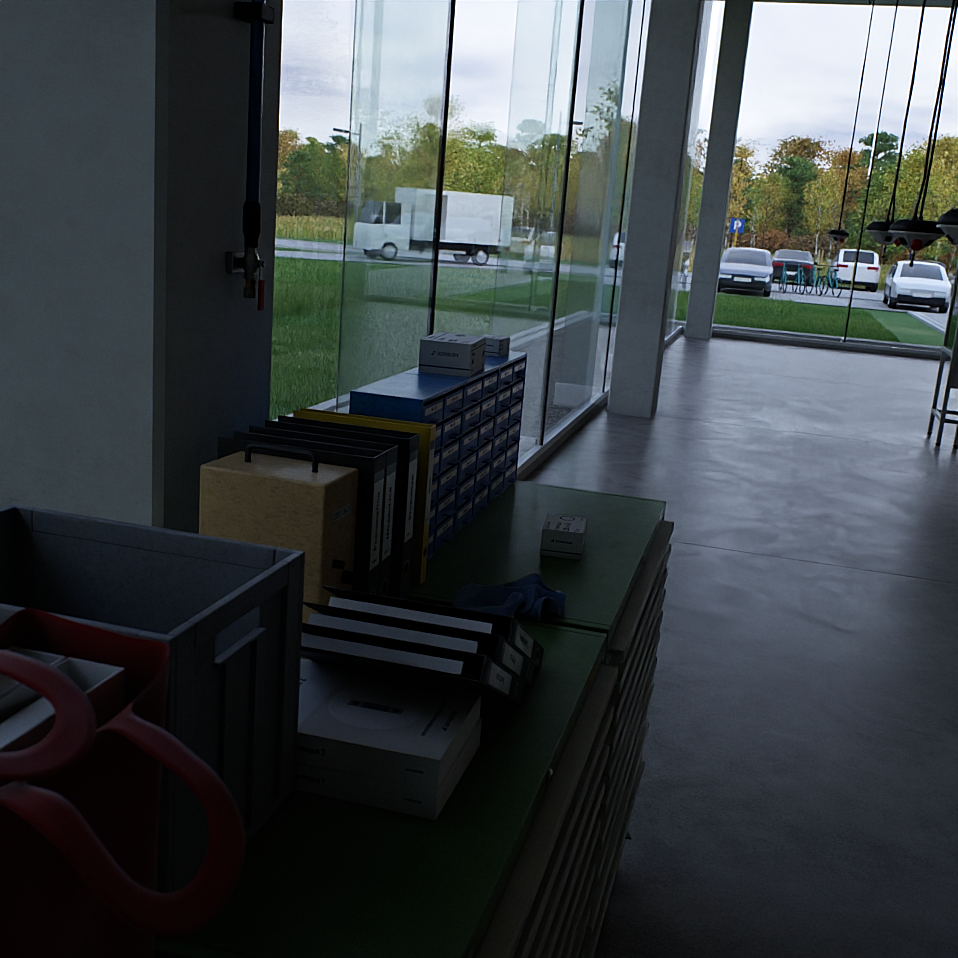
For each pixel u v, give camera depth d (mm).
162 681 926
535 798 1404
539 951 1417
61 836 712
